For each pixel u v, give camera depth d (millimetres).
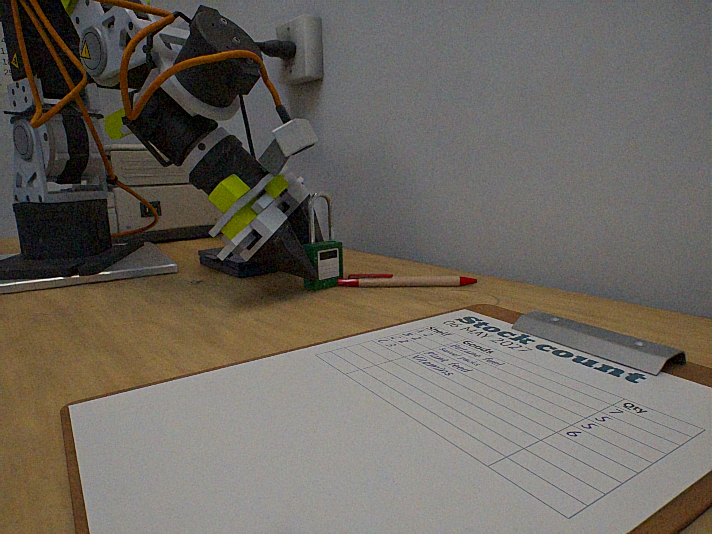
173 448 216
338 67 709
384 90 644
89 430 232
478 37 523
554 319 345
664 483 185
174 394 267
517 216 519
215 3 971
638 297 437
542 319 349
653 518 169
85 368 315
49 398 275
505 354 310
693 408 239
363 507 176
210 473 197
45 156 553
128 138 1562
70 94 479
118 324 402
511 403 248
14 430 242
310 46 716
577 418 232
